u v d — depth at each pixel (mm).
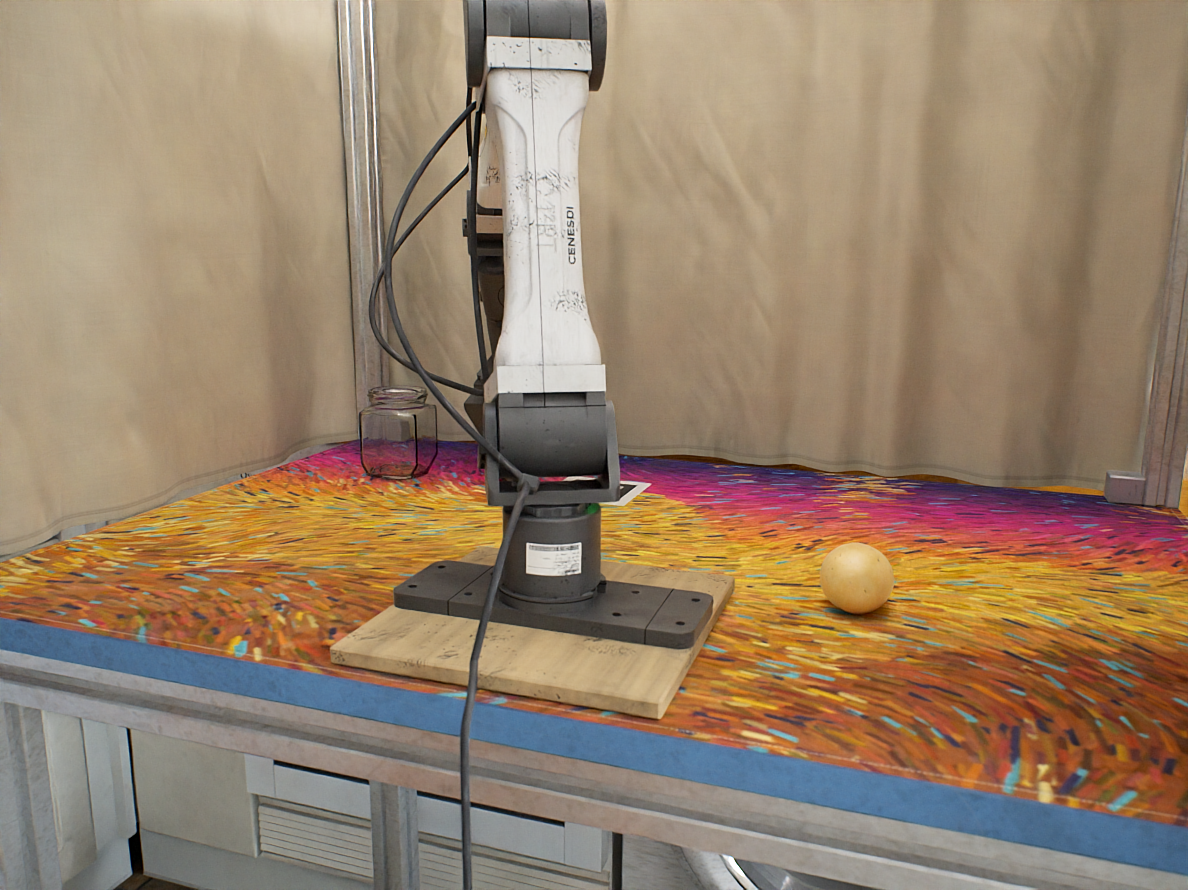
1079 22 889
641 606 597
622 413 1107
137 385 854
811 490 961
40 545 1447
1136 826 419
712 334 1078
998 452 975
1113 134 908
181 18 885
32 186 759
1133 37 887
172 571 715
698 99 1030
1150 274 908
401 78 1135
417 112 1123
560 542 579
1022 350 953
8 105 732
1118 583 707
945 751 472
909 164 955
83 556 746
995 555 767
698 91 1028
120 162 820
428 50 1101
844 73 968
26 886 710
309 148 1084
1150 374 924
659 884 1343
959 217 971
